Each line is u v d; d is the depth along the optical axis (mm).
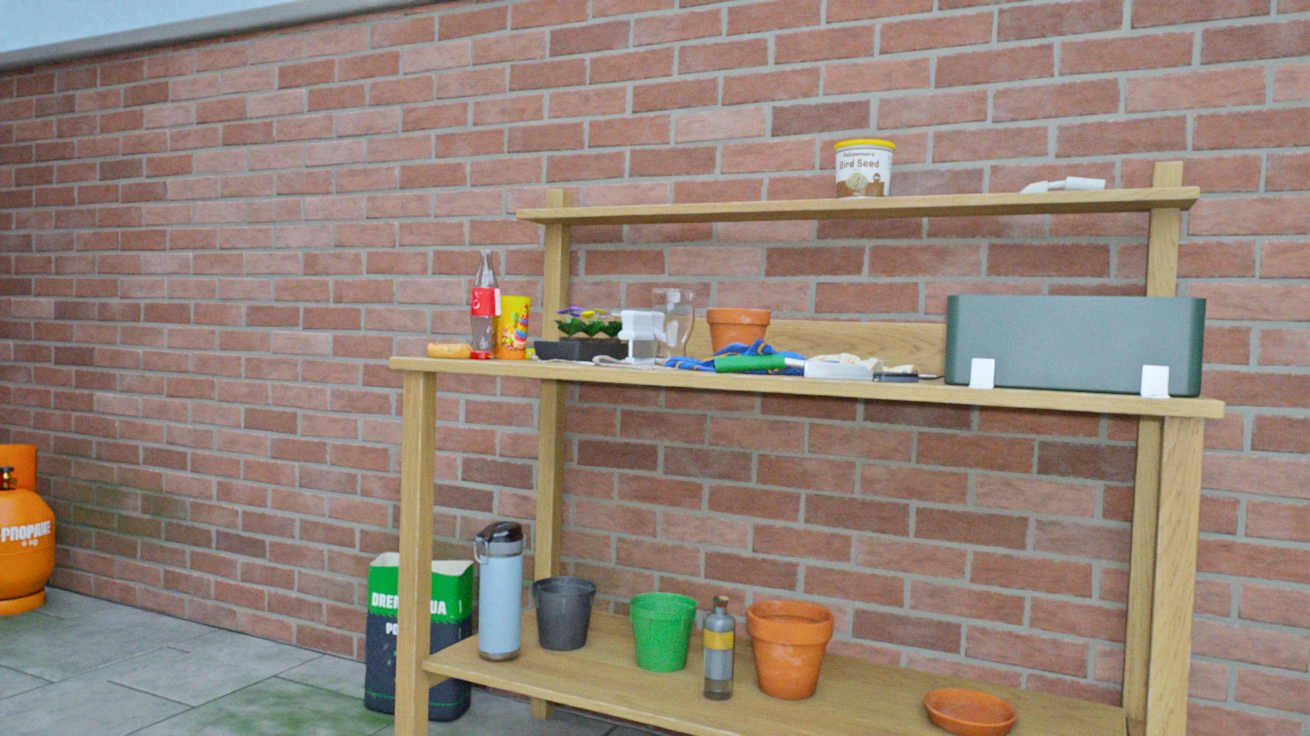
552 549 2103
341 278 2447
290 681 2299
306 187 2490
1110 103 1641
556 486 2105
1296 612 1536
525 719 2117
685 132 2001
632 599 1736
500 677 1622
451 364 1597
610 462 2101
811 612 1659
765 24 1918
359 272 2417
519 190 2191
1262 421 1551
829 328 1804
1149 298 1165
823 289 1875
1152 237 1559
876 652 1845
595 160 2100
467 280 2263
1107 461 1655
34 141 3017
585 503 2130
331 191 2453
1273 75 1537
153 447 2789
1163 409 1126
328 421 2475
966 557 1767
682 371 1461
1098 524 1666
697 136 1989
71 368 2957
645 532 2064
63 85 2940
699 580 2012
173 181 2724
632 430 2072
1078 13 1661
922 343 1727
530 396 2192
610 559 2107
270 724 2043
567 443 2150
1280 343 1539
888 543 1828
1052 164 1685
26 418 3065
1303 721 1538
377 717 2096
